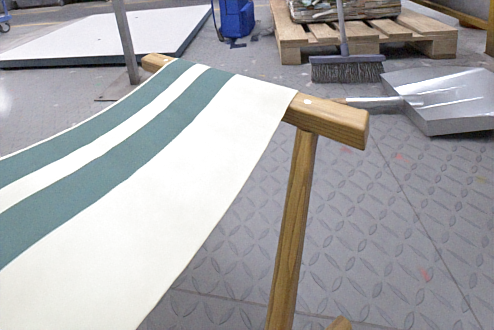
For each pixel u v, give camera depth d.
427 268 0.461
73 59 1.610
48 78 1.530
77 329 0.137
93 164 0.264
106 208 0.213
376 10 1.342
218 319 0.433
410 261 0.473
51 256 0.175
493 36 1.091
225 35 1.789
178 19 2.165
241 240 0.545
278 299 0.249
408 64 1.138
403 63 1.152
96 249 0.179
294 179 0.282
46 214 0.207
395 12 1.328
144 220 0.200
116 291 0.155
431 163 0.659
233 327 0.422
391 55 1.238
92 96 1.243
